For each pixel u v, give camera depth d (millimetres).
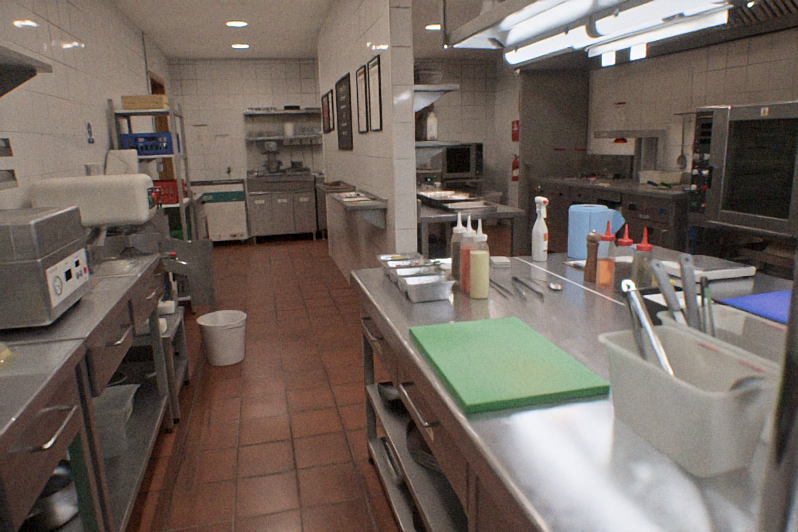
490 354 1238
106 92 4050
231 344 3362
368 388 2178
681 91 4810
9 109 2395
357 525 1934
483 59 8399
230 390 3041
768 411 785
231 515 2002
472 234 1781
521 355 1227
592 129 6162
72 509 1689
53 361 1238
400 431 1847
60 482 1829
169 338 2576
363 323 1905
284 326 4089
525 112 5979
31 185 2422
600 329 1432
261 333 3951
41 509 1608
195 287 3242
